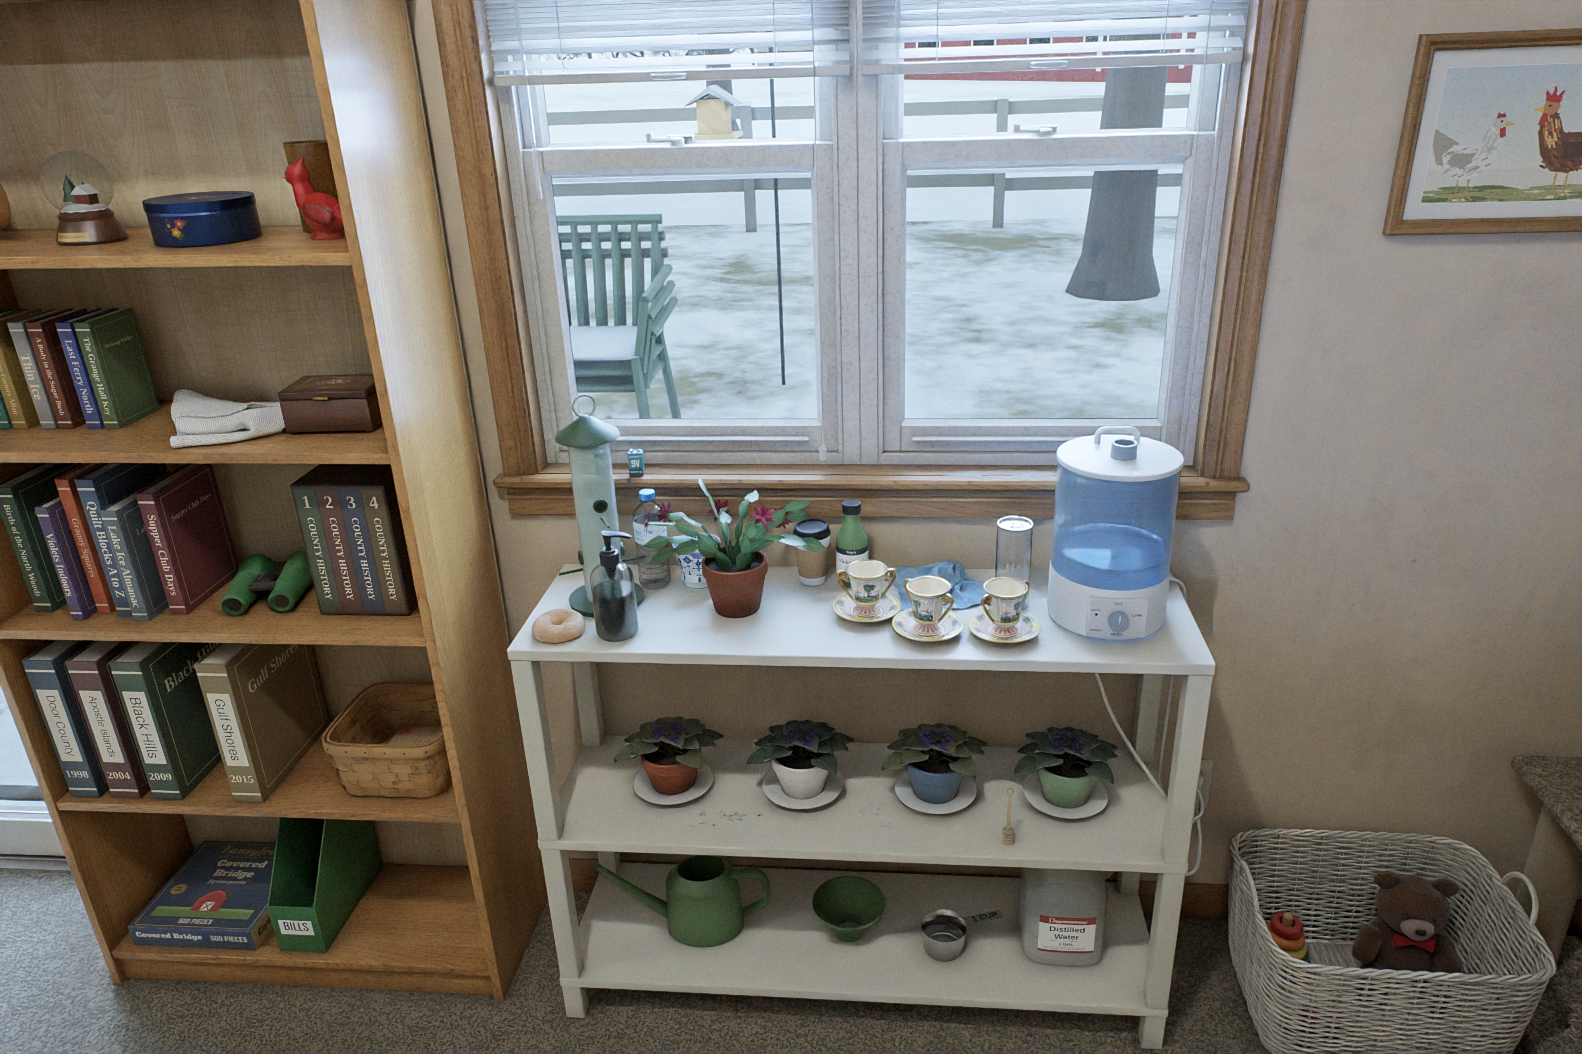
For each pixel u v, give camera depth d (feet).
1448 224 5.496
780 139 6.014
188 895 7.331
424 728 7.020
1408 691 6.633
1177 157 5.742
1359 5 5.199
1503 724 6.664
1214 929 7.338
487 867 6.662
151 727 6.399
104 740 6.471
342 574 6.068
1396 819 7.008
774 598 6.203
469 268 6.107
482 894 6.605
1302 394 5.966
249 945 7.061
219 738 6.387
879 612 5.952
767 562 6.015
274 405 6.080
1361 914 7.110
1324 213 5.584
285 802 6.557
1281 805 7.046
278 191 5.922
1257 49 5.295
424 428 5.741
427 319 5.765
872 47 5.619
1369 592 6.397
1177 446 6.357
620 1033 6.711
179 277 6.171
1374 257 5.647
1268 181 5.502
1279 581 6.421
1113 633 5.593
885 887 7.325
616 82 5.691
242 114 5.774
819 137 5.961
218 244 5.400
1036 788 6.476
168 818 7.638
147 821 7.429
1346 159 5.473
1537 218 5.454
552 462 6.726
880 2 5.450
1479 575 6.293
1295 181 5.535
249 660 6.401
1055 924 6.523
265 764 6.571
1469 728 6.697
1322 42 5.275
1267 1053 6.444
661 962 6.786
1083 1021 6.688
